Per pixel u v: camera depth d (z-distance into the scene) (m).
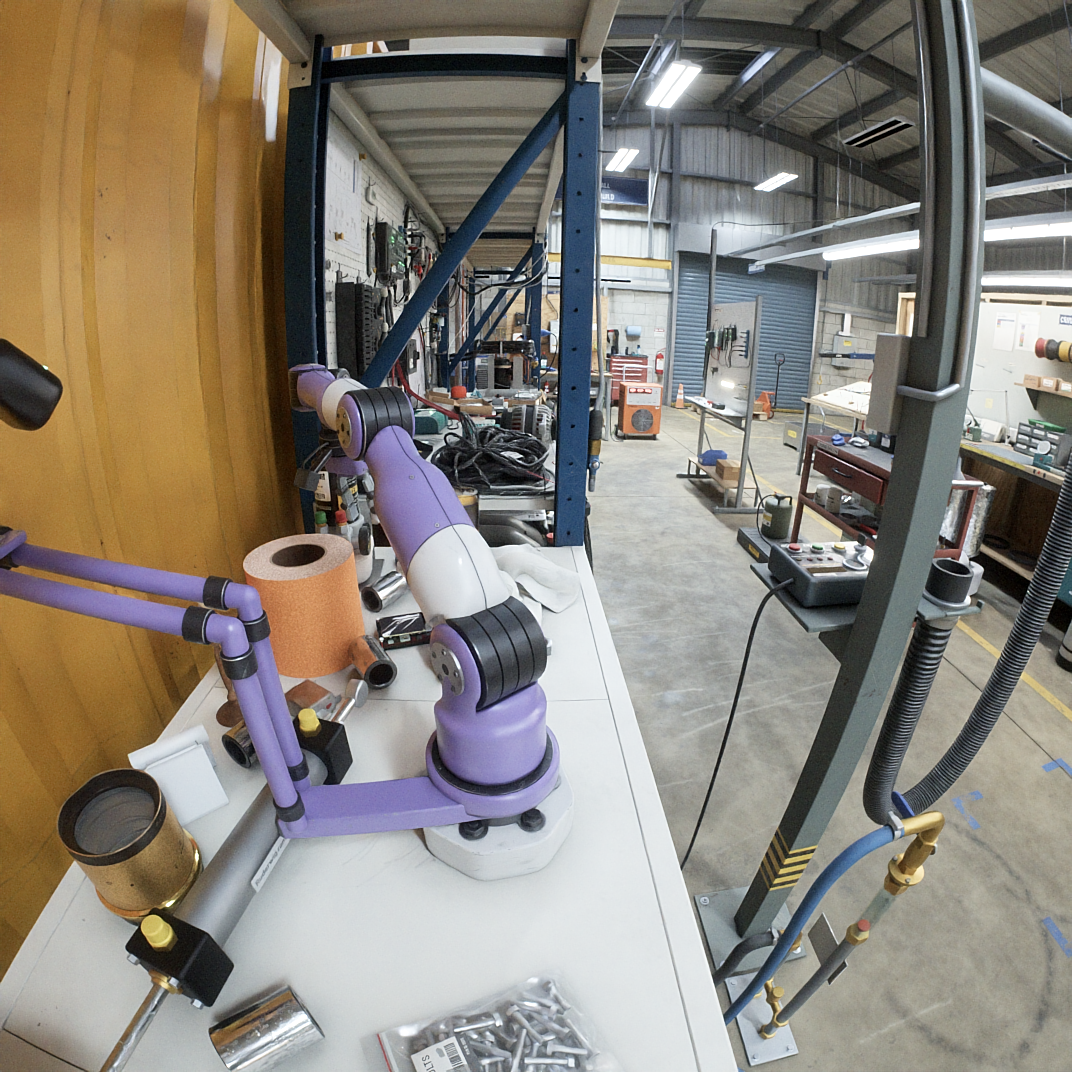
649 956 0.333
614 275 9.442
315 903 0.360
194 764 0.431
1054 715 1.658
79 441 0.493
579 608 0.881
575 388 1.095
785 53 6.030
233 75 0.711
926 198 0.537
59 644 0.479
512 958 0.332
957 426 0.612
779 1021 0.747
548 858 0.420
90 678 0.519
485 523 1.824
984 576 3.031
